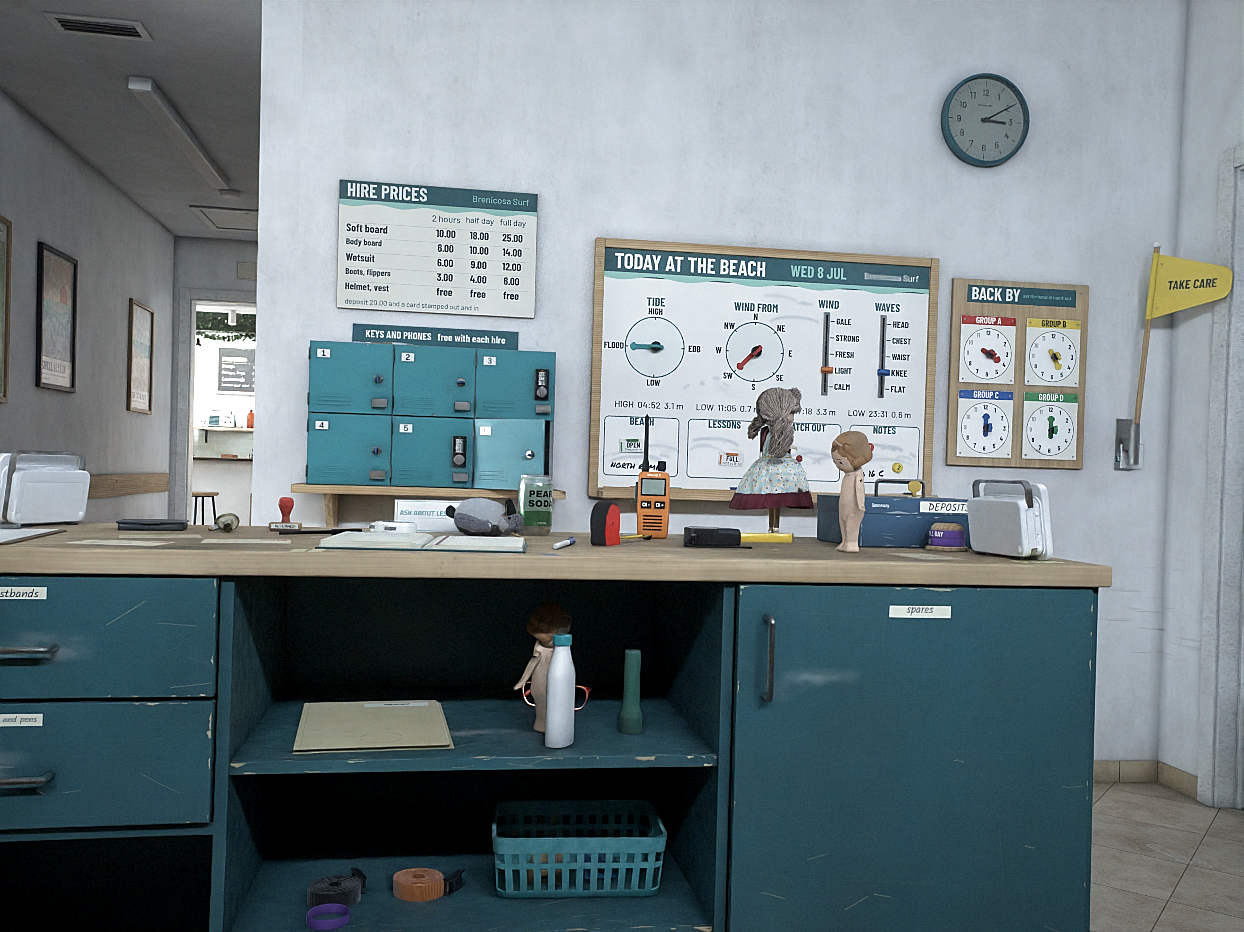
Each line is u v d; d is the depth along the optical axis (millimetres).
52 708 1495
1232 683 3627
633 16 3574
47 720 1494
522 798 2159
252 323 10779
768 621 1629
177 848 2057
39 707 1492
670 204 3603
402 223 3452
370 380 3210
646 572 1623
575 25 3544
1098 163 3846
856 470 1876
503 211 3502
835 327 3680
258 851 1843
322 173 3423
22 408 4738
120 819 1511
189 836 2060
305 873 1842
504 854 1744
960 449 3757
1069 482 3847
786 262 3649
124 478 6188
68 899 2028
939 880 1707
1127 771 3891
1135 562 3892
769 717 1659
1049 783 1734
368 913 1687
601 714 1925
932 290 3721
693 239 3617
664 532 2083
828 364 3672
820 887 1676
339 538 1657
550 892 1758
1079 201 3837
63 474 1964
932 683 1700
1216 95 3724
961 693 1708
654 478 2083
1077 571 1735
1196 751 3723
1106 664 3880
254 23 3676
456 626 2133
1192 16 3860
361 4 3435
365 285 3436
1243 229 3608
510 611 2150
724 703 1666
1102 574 1742
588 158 3557
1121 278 3867
